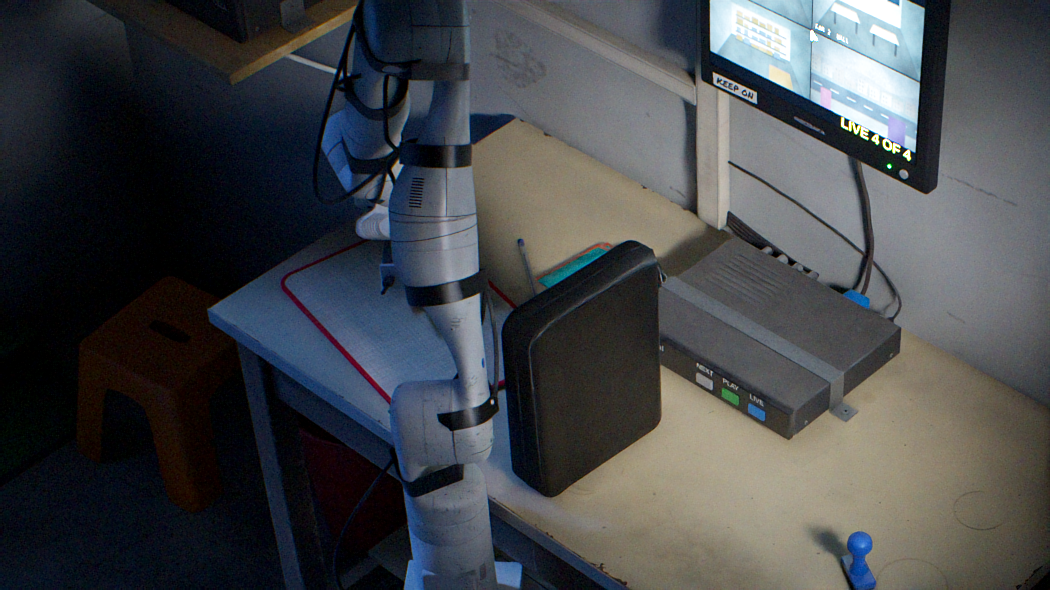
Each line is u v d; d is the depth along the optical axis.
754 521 2.534
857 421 2.658
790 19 2.506
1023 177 2.516
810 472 2.593
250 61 2.953
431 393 2.379
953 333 2.741
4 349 3.690
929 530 2.535
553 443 2.491
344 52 2.265
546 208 2.925
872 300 2.806
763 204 2.842
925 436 2.644
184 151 3.781
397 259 2.331
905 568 2.492
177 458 3.504
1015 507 2.566
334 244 2.857
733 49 2.596
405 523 3.262
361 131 2.438
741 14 2.554
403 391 2.380
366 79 2.306
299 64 3.383
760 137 2.773
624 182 2.970
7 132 3.589
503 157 3.001
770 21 2.529
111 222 3.874
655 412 2.617
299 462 2.950
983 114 2.502
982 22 2.425
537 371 2.404
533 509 2.533
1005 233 2.585
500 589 2.634
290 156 3.552
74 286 3.875
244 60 2.954
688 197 2.934
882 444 2.631
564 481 2.547
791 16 2.502
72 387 3.746
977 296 2.676
